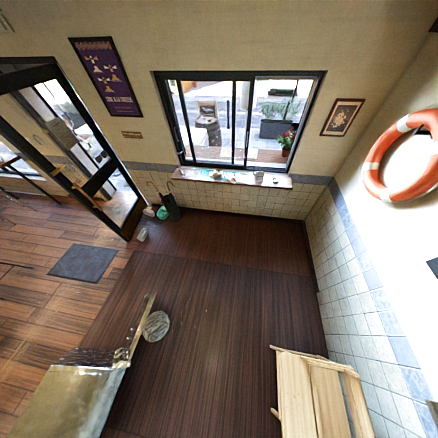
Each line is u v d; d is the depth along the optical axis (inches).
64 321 75.39
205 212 117.13
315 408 38.79
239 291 82.03
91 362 47.74
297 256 93.55
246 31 44.26
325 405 42.93
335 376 46.39
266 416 55.71
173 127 74.05
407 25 39.23
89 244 102.18
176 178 81.99
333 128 59.33
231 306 77.75
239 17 42.49
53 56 57.13
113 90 61.47
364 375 47.46
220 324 73.17
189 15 43.63
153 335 68.23
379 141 46.92
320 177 77.89
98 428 39.98
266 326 72.27
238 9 41.47
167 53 50.62
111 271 90.43
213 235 104.32
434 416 24.51
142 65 54.12
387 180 47.06
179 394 59.53
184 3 42.12
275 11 40.77
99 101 66.04
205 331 71.63
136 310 77.62
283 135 82.70
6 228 112.17
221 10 42.05
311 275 86.35
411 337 36.32
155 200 116.09
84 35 50.42
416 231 37.74
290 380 41.38
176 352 67.24
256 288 82.77
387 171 47.40
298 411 38.05
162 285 84.85
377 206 49.56
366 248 52.01
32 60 59.18
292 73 51.38
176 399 58.75
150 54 51.49
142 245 100.78
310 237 94.55
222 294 81.31
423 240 36.09
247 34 44.67
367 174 50.41
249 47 46.62
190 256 95.17
